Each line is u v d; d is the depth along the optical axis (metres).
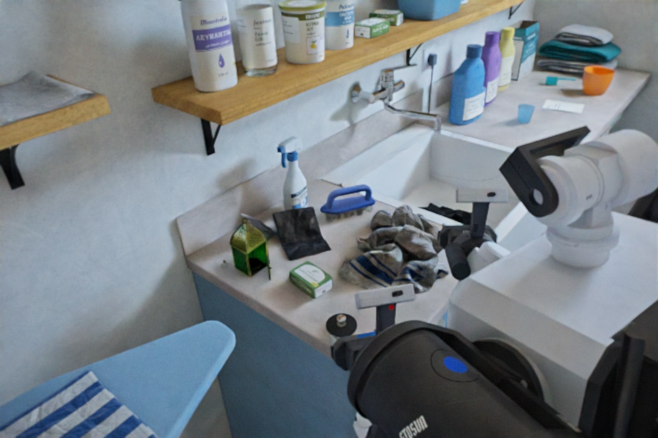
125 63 0.988
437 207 1.794
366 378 0.387
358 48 1.262
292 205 1.401
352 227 1.362
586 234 0.449
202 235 1.290
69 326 1.090
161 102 1.045
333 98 1.540
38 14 0.841
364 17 1.524
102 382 0.975
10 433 0.883
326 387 1.118
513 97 2.161
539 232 1.639
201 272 1.251
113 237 1.100
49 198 0.961
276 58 1.096
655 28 2.295
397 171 1.765
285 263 1.238
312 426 1.260
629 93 2.154
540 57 2.652
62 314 1.067
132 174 1.084
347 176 1.608
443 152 1.896
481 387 0.351
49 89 0.788
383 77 1.590
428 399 0.348
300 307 1.104
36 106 0.724
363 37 1.356
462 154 1.845
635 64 2.410
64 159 0.958
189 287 1.333
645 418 0.372
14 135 0.692
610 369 0.366
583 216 0.469
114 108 1.001
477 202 0.901
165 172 1.149
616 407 0.341
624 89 2.198
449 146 1.867
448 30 1.488
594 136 1.804
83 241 1.047
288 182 1.375
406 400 0.356
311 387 1.166
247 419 1.551
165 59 1.052
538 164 0.426
